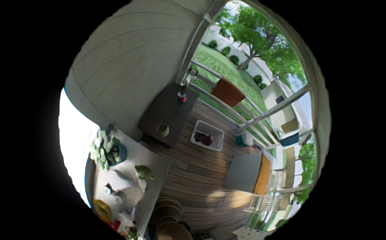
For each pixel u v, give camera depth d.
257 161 1.062
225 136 1.876
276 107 1.033
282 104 0.898
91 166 0.164
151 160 0.443
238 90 1.157
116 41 0.109
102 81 0.179
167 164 0.475
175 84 1.219
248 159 1.290
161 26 0.246
